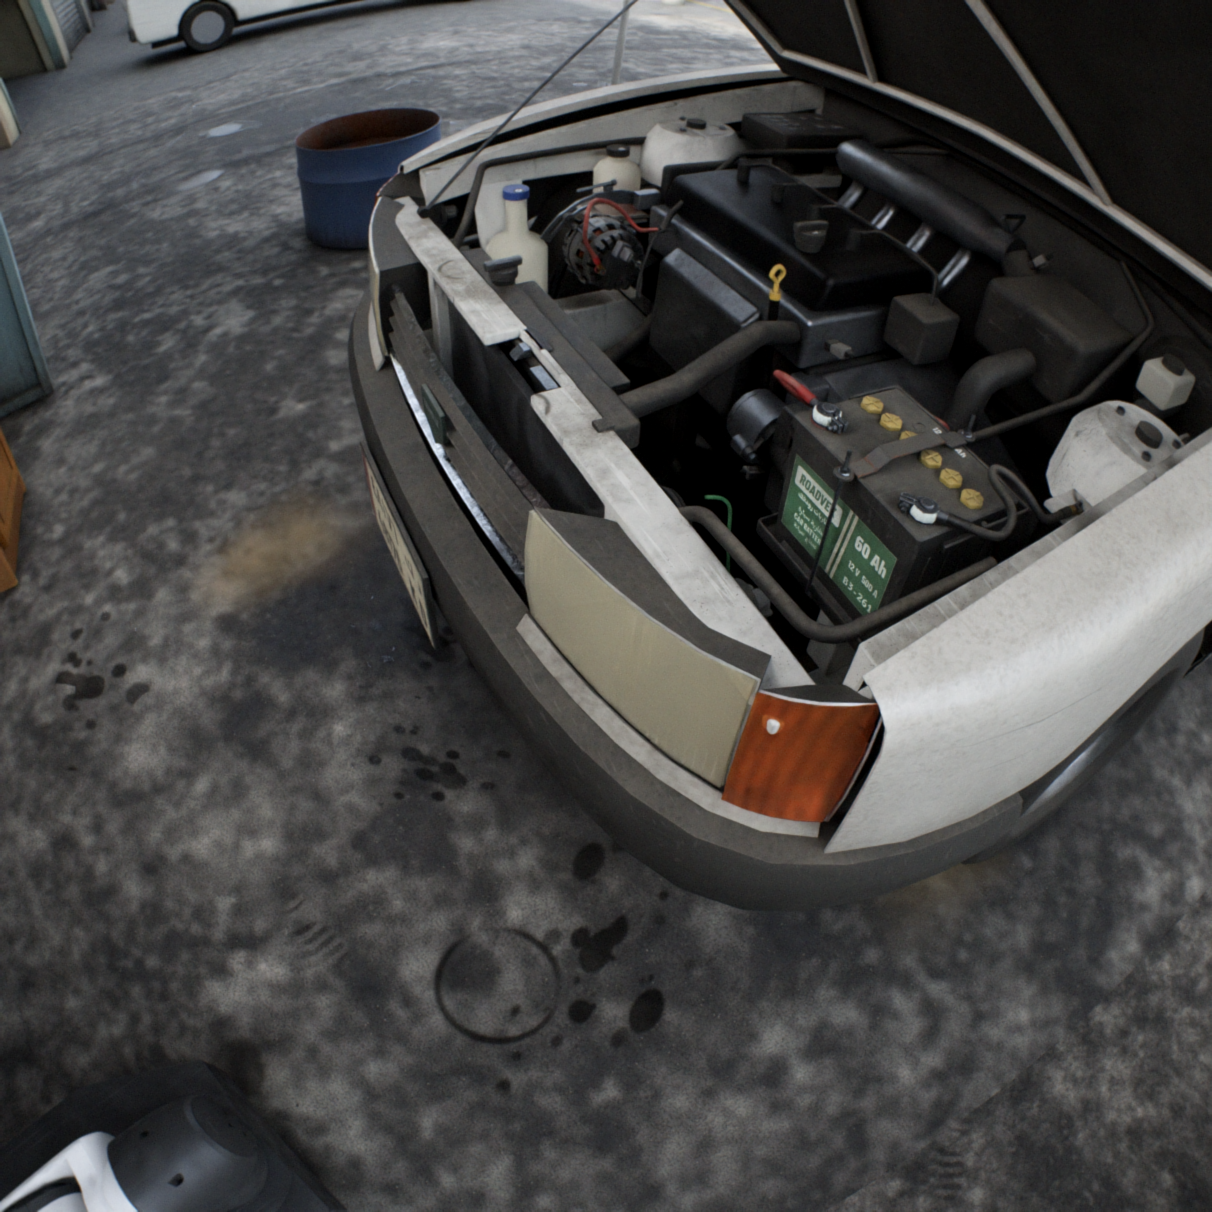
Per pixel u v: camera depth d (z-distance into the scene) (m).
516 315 1.215
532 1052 1.182
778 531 1.099
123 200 3.585
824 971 1.274
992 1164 1.009
